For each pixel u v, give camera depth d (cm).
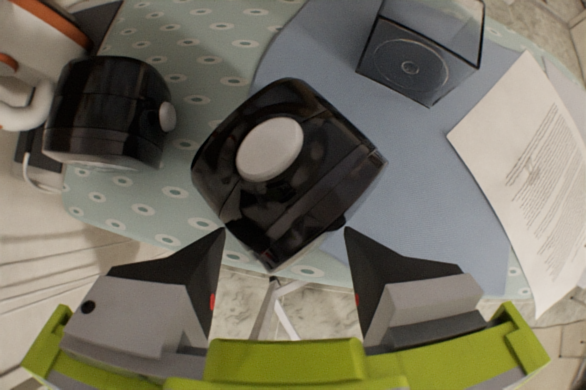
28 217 29.1
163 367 5.1
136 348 5.3
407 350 6.4
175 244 19.9
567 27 105.8
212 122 20.4
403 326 7.1
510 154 18.8
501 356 5.4
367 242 11.4
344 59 20.2
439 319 7.2
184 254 10.0
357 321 103.2
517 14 108.4
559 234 17.8
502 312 7.1
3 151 22.5
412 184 19.3
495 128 19.1
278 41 20.4
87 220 20.6
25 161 19.7
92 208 20.5
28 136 19.5
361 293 10.3
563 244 17.6
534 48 19.5
